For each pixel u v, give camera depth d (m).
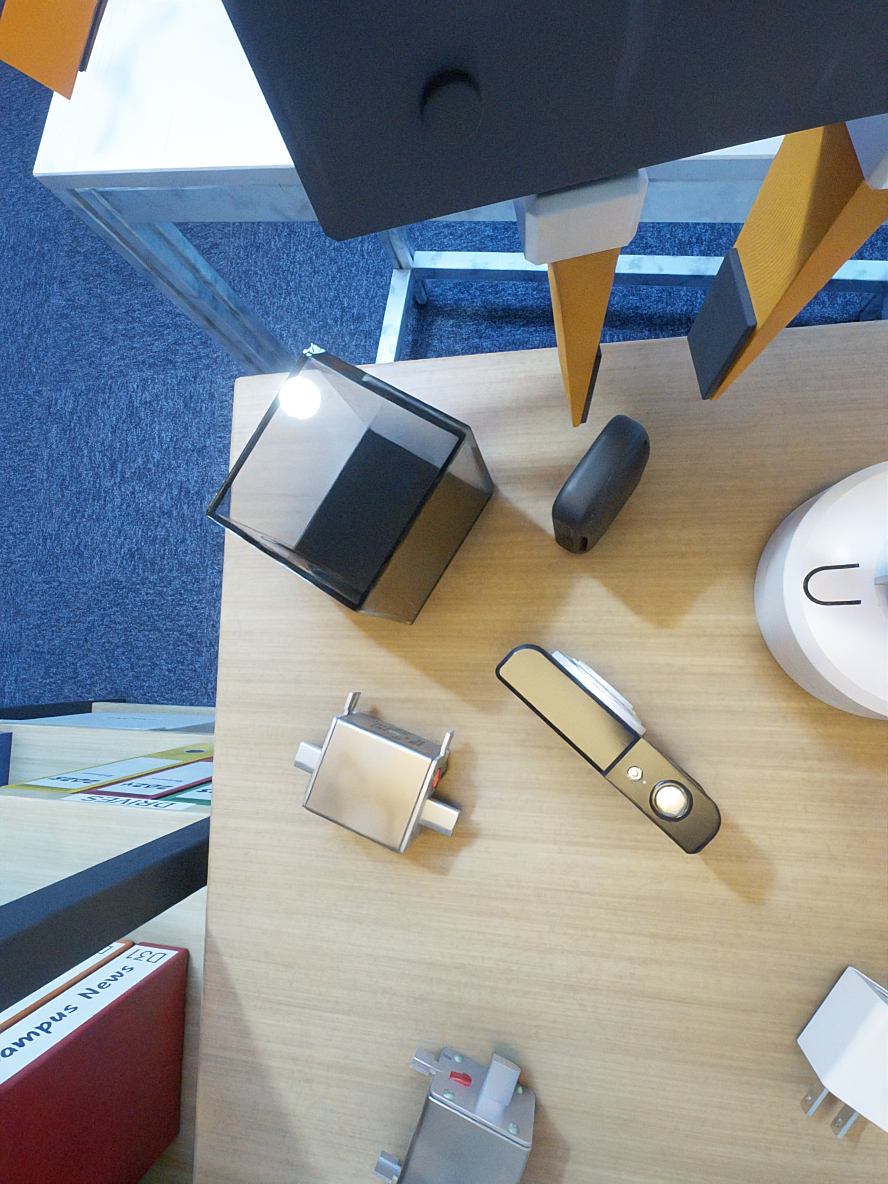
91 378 1.430
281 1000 0.279
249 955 0.284
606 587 0.266
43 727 0.817
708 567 0.257
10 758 0.824
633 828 0.253
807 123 0.063
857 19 0.052
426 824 0.257
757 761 0.246
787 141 0.097
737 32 0.052
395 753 0.249
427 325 1.253
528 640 0.271
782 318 0.114
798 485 0.253
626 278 1.047
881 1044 0.201
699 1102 0.237
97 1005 0.310
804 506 0.235
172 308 1.399
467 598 0.279
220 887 0.291
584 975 0.252
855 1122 0.225
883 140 0.075
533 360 0.283
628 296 1.167
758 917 0.240
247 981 0.283
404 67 0.052
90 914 0.241
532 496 0.277
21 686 1.384
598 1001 0.249
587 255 0.089
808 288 0.106
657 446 0.267
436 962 0.265
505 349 1.210
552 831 0.260
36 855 0.408
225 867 0.291
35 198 1.529
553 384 0.280
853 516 0.212
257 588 0.303
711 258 1.002
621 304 1.168
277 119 0.055
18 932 0.209
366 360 1.275
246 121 0.392
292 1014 0.277
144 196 0.437
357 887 0.276
